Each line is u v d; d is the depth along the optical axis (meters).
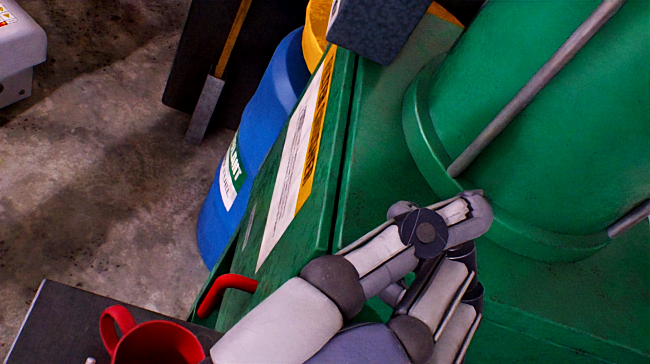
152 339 0.605
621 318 0.690
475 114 0.645
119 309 0.584
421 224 0.208
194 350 0.587
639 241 0.780
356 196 0.646
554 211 0.649
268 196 0.988
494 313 0.652
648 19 0.497
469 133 0.656
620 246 0.760
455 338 0.224
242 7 1.598
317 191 0.686
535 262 0.690
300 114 0.973
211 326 1.541
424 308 0.204
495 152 0.639
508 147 0.626
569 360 0.705
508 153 0.629
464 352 0.223
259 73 1.808
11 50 1.544
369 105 0.735
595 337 0.662
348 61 0.792
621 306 0.701
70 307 0.651
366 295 0.202
